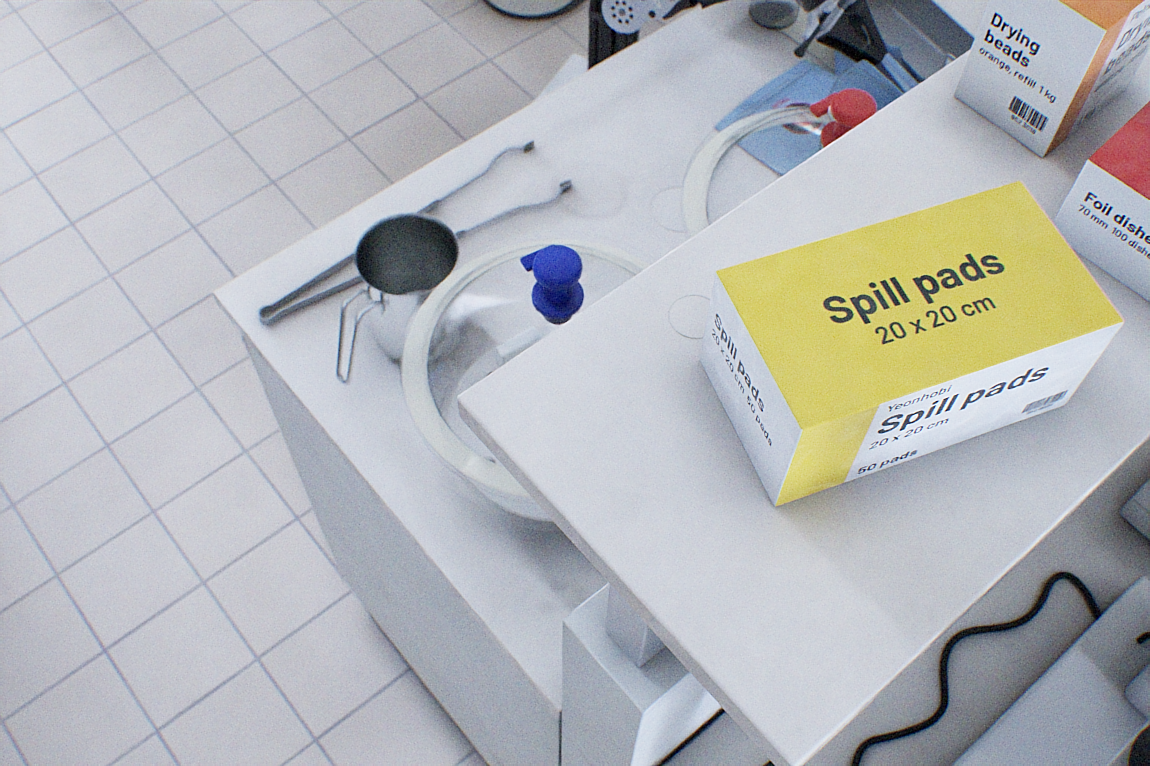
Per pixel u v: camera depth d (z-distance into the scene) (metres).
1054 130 0.873
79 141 2.709
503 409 0.776
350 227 1.430
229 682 2.044
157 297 2.477
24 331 2.428
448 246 1.279
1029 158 0.898
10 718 2.003
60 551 2.169
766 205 0.870
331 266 1.383
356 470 1.266
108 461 2.270
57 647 2.071
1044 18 0.821
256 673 2.053
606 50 1.844
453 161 1.488
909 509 0.740
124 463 2.268
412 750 1.987
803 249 0.721
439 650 1.568
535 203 1.453
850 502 0.743
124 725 2.001
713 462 0.757
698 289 0.829
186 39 2.891
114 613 2.107
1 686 2.032
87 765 1.963
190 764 1.968
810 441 0.672
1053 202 0.875
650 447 0.762
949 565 0.720
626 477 0.750
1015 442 0.767
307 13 2.943
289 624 2.102
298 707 2.022
